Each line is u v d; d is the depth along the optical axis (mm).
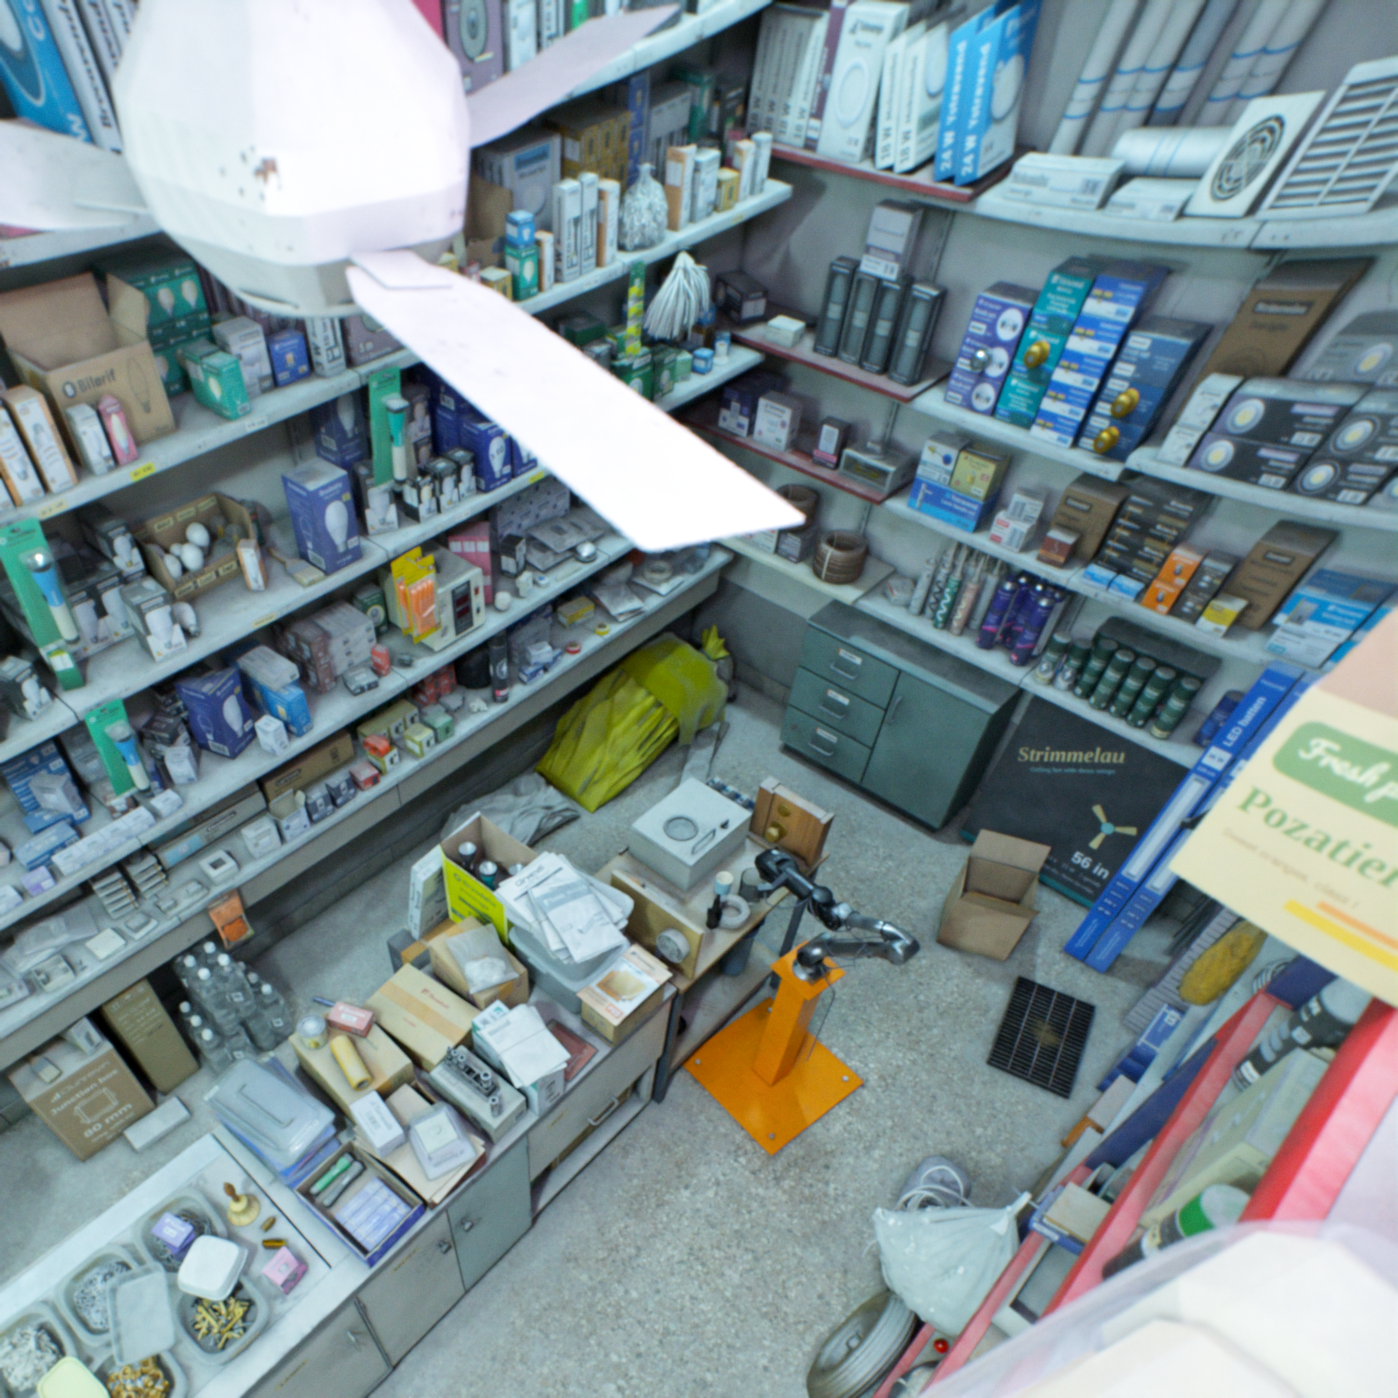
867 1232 3200
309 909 3956
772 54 3020
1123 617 3450
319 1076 2510
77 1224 3232
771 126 3100
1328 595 2826
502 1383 2925
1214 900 3634
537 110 946
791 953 3066
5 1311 2263
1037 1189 3164
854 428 3749
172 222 771
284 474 2518
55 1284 2302
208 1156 2492
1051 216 2749
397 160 730
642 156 2940
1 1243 3195
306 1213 2404
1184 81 2659
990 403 3130
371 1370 2740
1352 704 764
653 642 4335
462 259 2477
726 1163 3344
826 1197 3271
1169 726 3296
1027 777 3914
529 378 639
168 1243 2263
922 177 2884
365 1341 2565
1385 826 788
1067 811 3867
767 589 4488
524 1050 2449
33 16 1717
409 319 684
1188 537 3175
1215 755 3123
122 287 2042
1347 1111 790
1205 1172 1144
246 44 699
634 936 2956
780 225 3519
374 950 3909
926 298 3056
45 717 2311
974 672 3827
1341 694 766
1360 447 2618
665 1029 2987
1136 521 3061
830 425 3508
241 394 2205
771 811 3107
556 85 996
